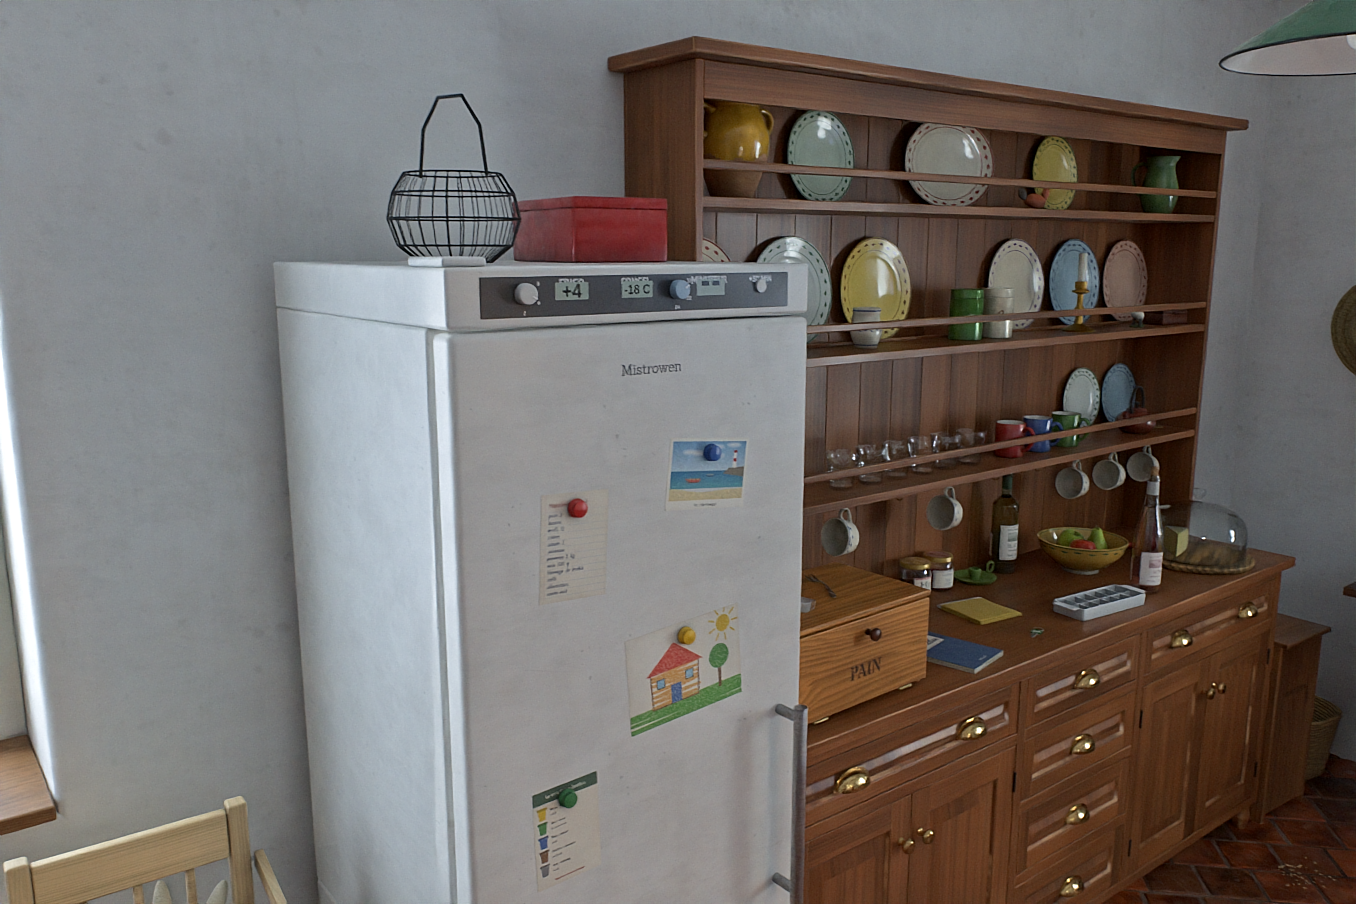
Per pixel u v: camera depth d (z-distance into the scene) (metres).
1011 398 3.137
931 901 2.398
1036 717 2.540
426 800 1.503
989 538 3.176
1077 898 2.797
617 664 1.508
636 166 2.176
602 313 1.407
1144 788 2.933
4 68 1.544
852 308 2.639
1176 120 2.969
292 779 1.975
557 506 1.406
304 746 1.979
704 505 1.562
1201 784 3.149
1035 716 2.537
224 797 1.902
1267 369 3.952
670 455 1.509
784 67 2.098
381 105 1.886
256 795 1.938
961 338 2.737
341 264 1.530
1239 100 3.703
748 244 2.434
